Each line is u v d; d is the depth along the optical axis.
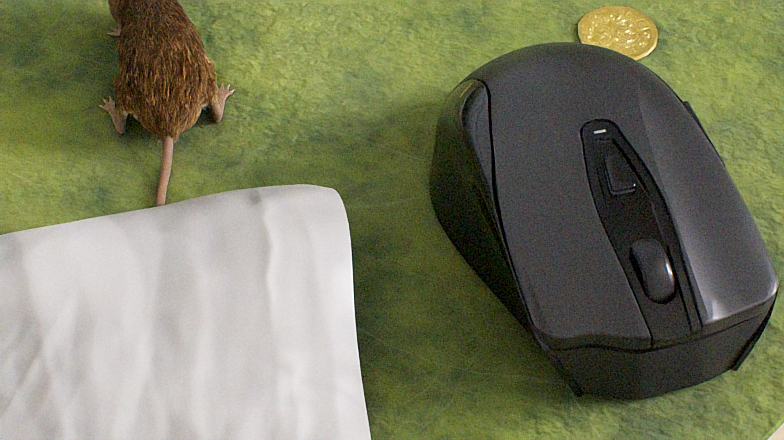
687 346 0.484
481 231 0.514
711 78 0.565
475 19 0.579
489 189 0.500
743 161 0.545
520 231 0.490
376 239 0.527
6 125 0.552
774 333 0.508
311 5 0.582
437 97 0.559
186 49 0.543
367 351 0.504
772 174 0.542
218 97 0.553
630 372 0.486
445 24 0.578
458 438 0.488
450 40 0.573
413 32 0.575
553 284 0.483
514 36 0.575
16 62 0.568
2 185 0.538
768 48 0.572
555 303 0.481
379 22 0.578
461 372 0.500
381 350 0.504
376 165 0.543
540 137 0.504
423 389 0.497
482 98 0.517
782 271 0.521
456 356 0.503
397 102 0.558
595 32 0.574
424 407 0.494
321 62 0.568
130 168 0.542
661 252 0.484
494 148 0.505
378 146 0.548
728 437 0.488
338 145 0.548
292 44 0.572
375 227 0.530
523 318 0.505
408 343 0.506
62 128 0.552
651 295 0.481
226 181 0.540
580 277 0.483
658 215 0.491
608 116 0.507
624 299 0.480
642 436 0.488
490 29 0.576
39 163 0.543
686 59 0.569
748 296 0.485
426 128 0.552
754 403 0.494
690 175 0.500
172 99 0.539
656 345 0.477
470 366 0.501
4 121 0.553
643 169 0.498
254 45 0.572
